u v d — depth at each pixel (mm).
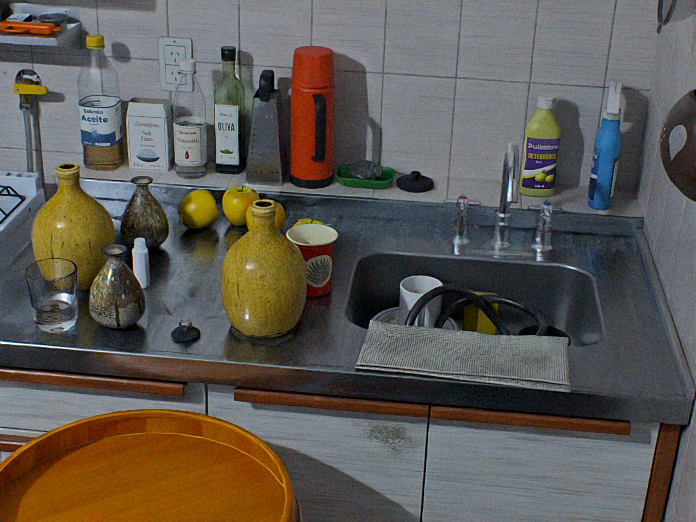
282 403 1710
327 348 1737
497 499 1782
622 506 1761
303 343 1748
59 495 1552
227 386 1743
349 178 2241
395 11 2189
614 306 1899
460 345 1748
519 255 2077
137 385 1725
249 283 1695
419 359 1705
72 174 1817
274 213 1708
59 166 1827
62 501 1541
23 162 2429
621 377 1684
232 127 2253
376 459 1774
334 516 1835
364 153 2330
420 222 2203
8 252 2195
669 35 2041
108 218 1868
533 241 2138
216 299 1876
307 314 1837
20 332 1751
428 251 2081
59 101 2355
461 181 2308
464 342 1756
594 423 1663
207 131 2348
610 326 1833
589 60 2189
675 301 1816
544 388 1635
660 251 1973
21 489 1562
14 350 1717
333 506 1826
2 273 1930
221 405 1761
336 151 2335
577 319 2052
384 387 1671
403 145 2312
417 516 1816
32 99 2360
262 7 2215
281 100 2298
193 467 1623
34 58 2318
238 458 1647
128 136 2274
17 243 2238
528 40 2185
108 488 1571
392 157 2327
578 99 2226
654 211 2059
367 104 2281
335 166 2350
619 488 1746
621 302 1914
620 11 2139
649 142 2166
